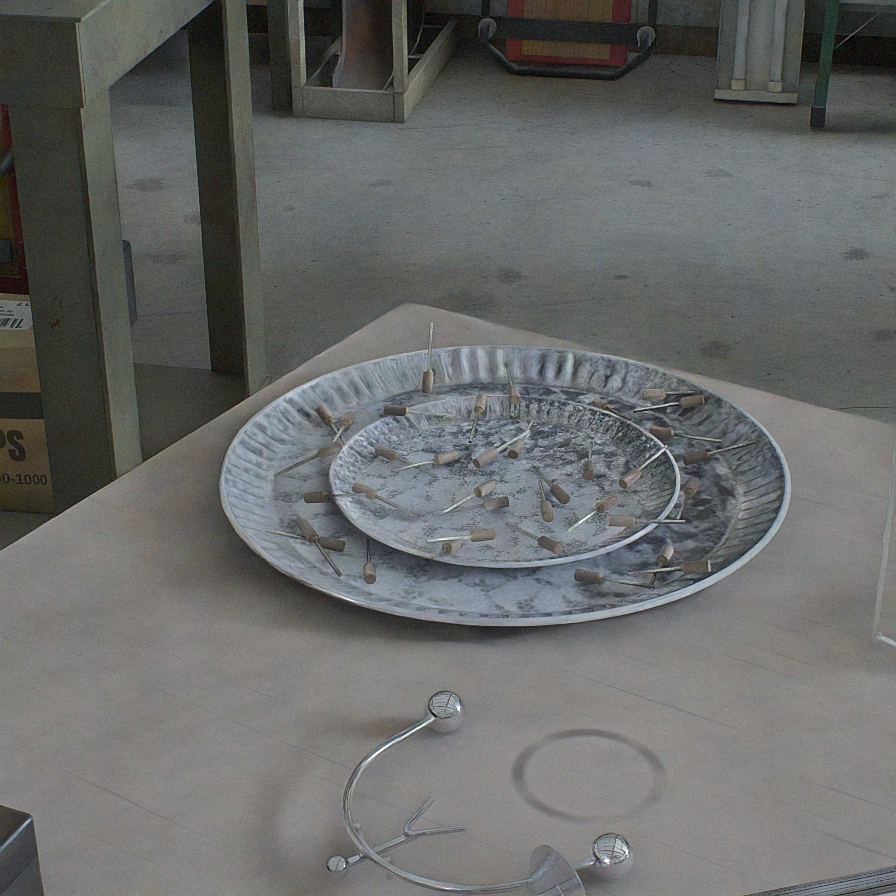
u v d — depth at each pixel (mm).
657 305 3304
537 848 766
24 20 1729
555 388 1211
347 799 826
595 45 4453
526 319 3254
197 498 1088
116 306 1918
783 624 969
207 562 1026
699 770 862
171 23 1984
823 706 905
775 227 3631
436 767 866
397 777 859
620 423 1150
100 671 935
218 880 798
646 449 1128
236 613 981
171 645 955
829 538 1045
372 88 4348
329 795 848
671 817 833
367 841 820
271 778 859
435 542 1019
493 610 981
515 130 4152
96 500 1087
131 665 939
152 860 809
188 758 872
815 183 3847
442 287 3379
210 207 2379
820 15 4571
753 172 3906
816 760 868
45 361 1916
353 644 955
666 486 1085
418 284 3392
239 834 824
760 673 930
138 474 1114
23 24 1742
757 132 4134
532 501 1081
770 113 4252
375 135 4127
